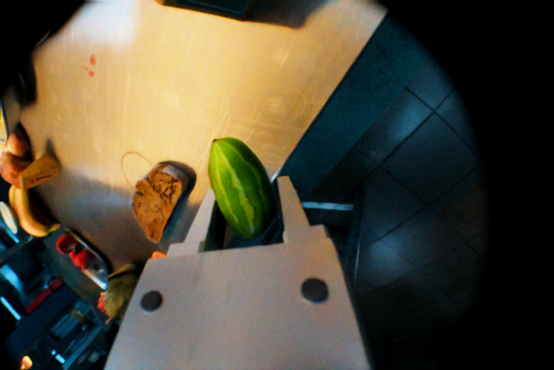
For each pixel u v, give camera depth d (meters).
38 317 1.376
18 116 0.339
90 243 0.644
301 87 0.168
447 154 0.808
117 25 0.200
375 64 0.762
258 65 0.172
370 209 1.120
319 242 0.063
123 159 0.327
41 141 0.423
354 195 1.118
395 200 1.030
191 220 0.338
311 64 0.155
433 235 1.028
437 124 0.770
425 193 0.942
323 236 0.078
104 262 0.636
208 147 0.244
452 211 0.919
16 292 3.296
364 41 0.131
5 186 1.713
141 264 0.542
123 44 0.211
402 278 1.263
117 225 0.474
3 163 0.435
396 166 0.942
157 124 0.257
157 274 0.069
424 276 1.181
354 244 0.812
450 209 0.920
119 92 0.253
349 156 1.019
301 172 1.181
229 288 0.059
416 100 0.763
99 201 0.448
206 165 0.260
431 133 0.799
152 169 0.287
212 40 0.175
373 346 1.779
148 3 0.175
